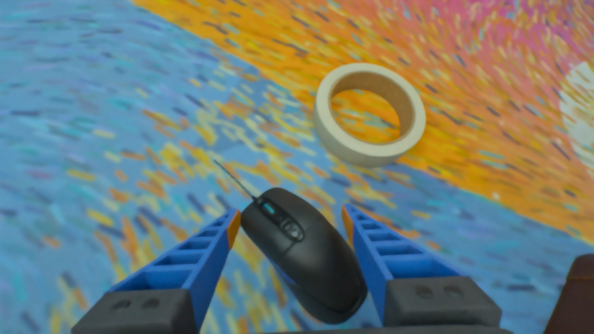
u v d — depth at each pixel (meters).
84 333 0.066
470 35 0.315
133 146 0.209
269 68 0.257
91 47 0.242
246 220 0.141
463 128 0.256
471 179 0.234
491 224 0.218
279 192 0.148
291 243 0.122
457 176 0.233
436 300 0.068
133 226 0.185
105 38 0.248
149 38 0.255
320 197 0.210
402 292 0.072
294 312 0.175
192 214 0.193
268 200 0.148
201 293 0.086
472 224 0.216
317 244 0.122
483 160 0.244
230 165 0.212
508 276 0.202
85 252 0.175
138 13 0.266
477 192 0.229
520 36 0.326
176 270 0.087
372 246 0.096
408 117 0.233
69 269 0.170
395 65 0.280
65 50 0.237
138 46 0.249
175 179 0.202
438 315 0.066
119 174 0.198
